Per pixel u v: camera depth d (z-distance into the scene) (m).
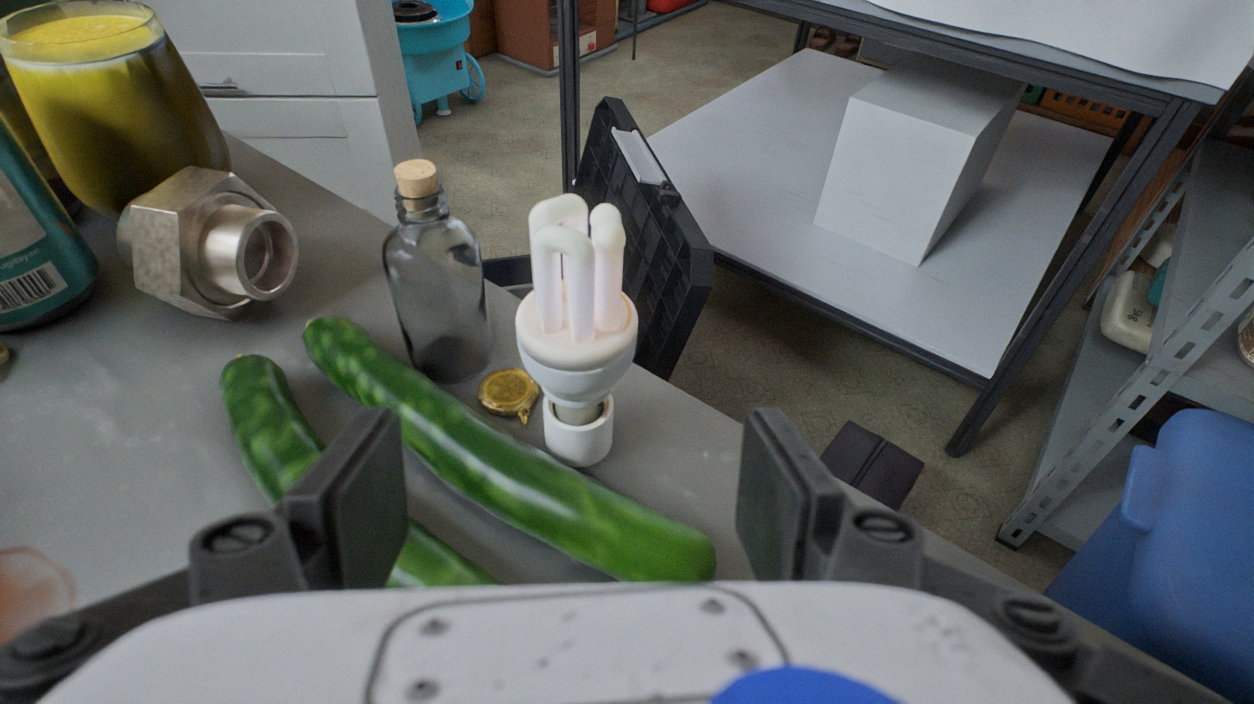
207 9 1.305
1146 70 0.767
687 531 0.228
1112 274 1.646
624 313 0.231
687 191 1.539
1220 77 0.746
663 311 0.886
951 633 0.068
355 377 0.273
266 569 0.085
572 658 0.060
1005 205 1.570
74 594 0.224
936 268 1.369
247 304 0.330
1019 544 1.144
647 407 0.298
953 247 1.429
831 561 0.091
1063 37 0.811
